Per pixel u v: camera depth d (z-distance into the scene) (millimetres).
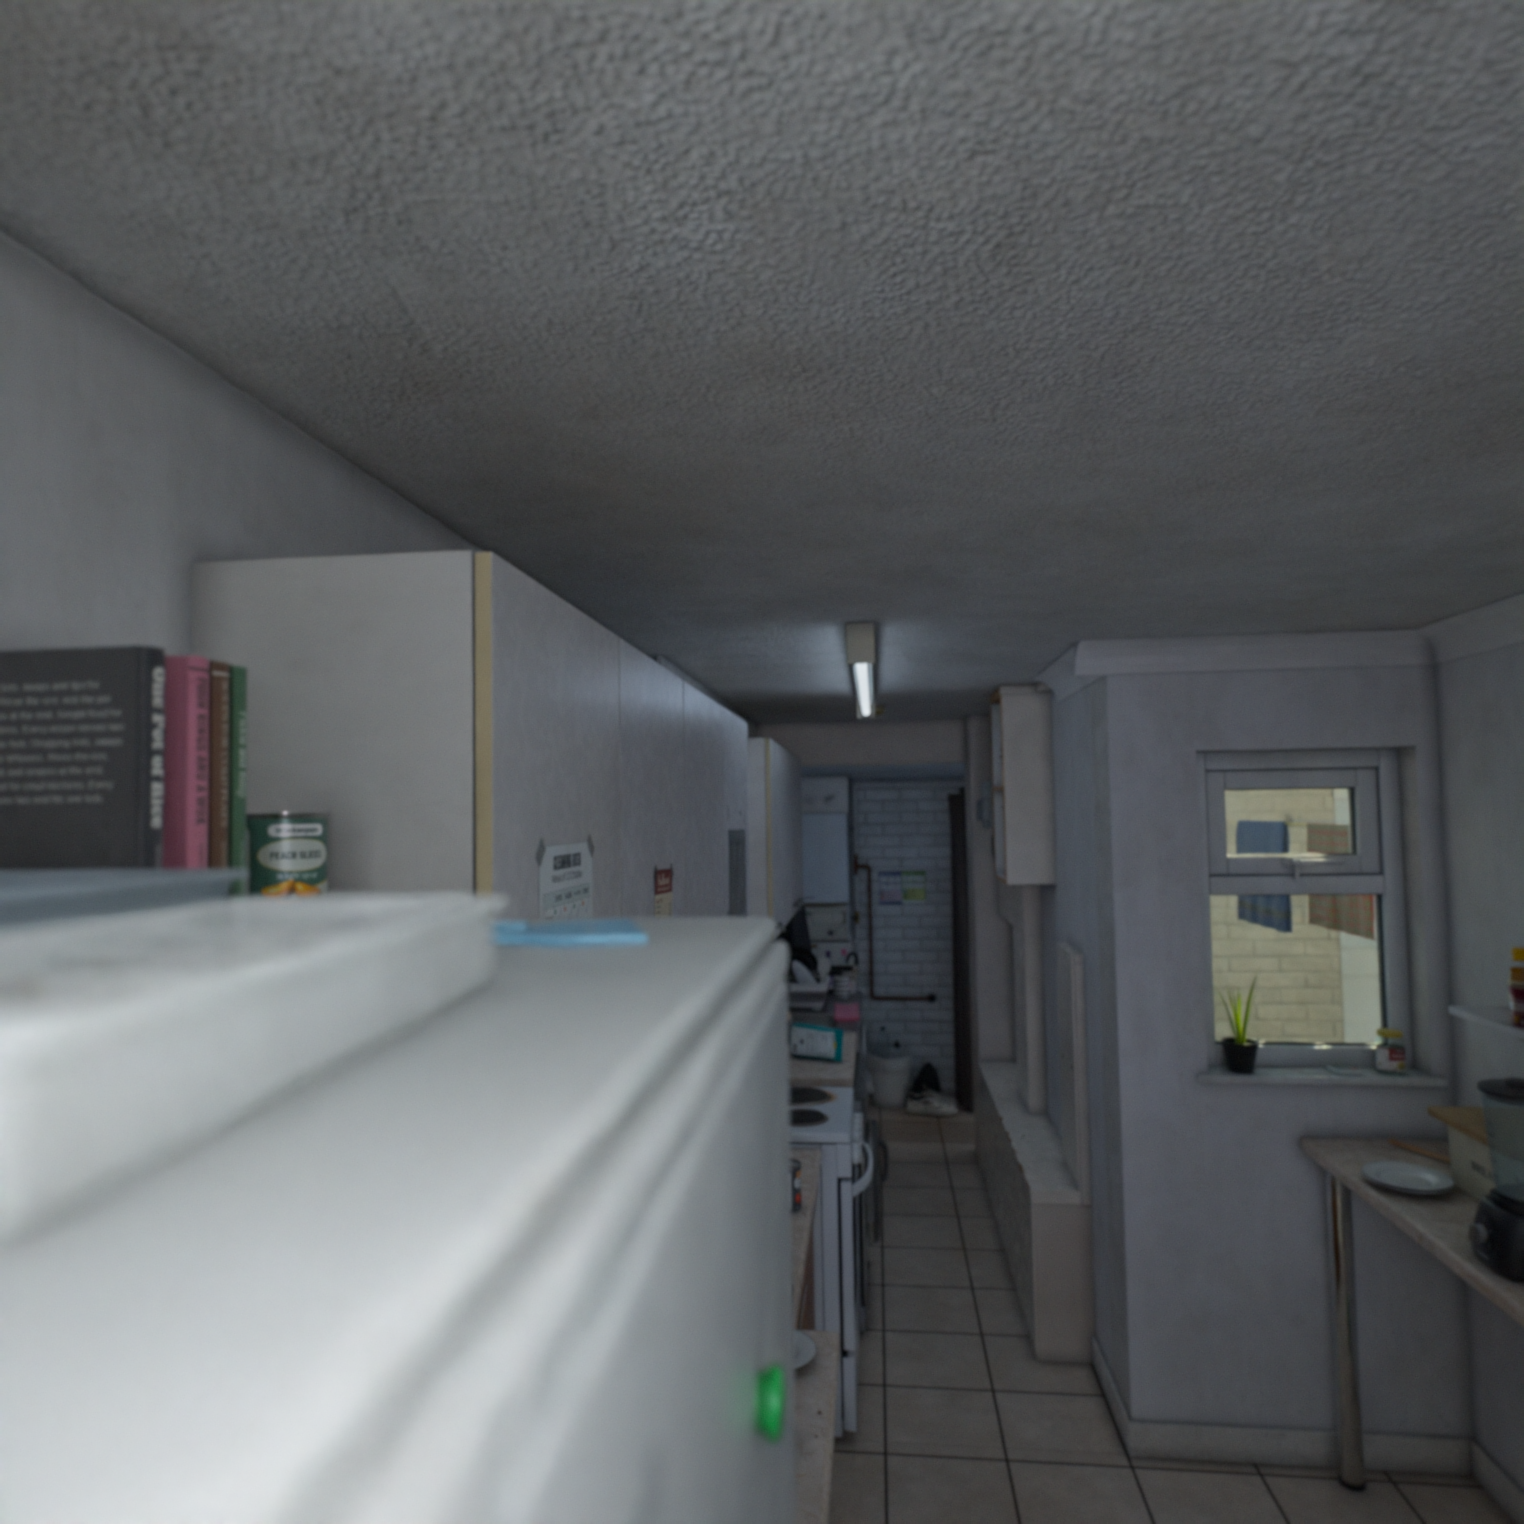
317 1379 113
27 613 829
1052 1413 3052
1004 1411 3066
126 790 720
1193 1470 2783
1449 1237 2169
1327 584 2206
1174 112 693
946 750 5368
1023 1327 3556
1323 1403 2804
